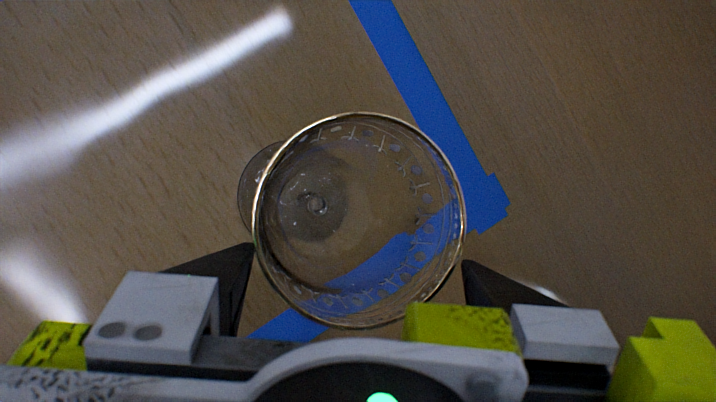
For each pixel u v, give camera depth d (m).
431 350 0.116
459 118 0.359
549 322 0.145
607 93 0.384
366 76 0.344
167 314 0.134
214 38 0.322
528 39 0.368
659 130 0.394
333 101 0.339
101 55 0.308
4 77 0.298
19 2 0.298
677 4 0.394
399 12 0.347
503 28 0.364
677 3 0.394
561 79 0.375
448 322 0.125
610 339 0.141
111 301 0.136
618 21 0.384
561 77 0.375
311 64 0.336
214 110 0.323
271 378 0.115
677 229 0.401
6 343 0.302
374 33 0.344
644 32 0.389
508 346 0.120
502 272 0.370
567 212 0.379
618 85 0.385
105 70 0.309
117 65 0.310
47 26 0.302
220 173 0.325
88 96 0.308
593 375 0.142
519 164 0.370
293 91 0.334
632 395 0.131
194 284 0.145
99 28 0.308
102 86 0.309
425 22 0.351
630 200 0.391
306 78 0.335
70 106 0.306
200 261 0.185
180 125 0.319
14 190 0.301
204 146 0.323
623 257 0.391
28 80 0.300
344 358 0.113
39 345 0.137
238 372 0.127
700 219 0.405
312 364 0.114
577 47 0.377
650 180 0.394
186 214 0.322
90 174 0.309
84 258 0.310
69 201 0.307
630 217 0.391
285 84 0.332
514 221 0.370
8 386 0.117
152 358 0.125
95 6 0.307
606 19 0.382
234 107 0.326
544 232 0.376
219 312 0.154
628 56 0.387
